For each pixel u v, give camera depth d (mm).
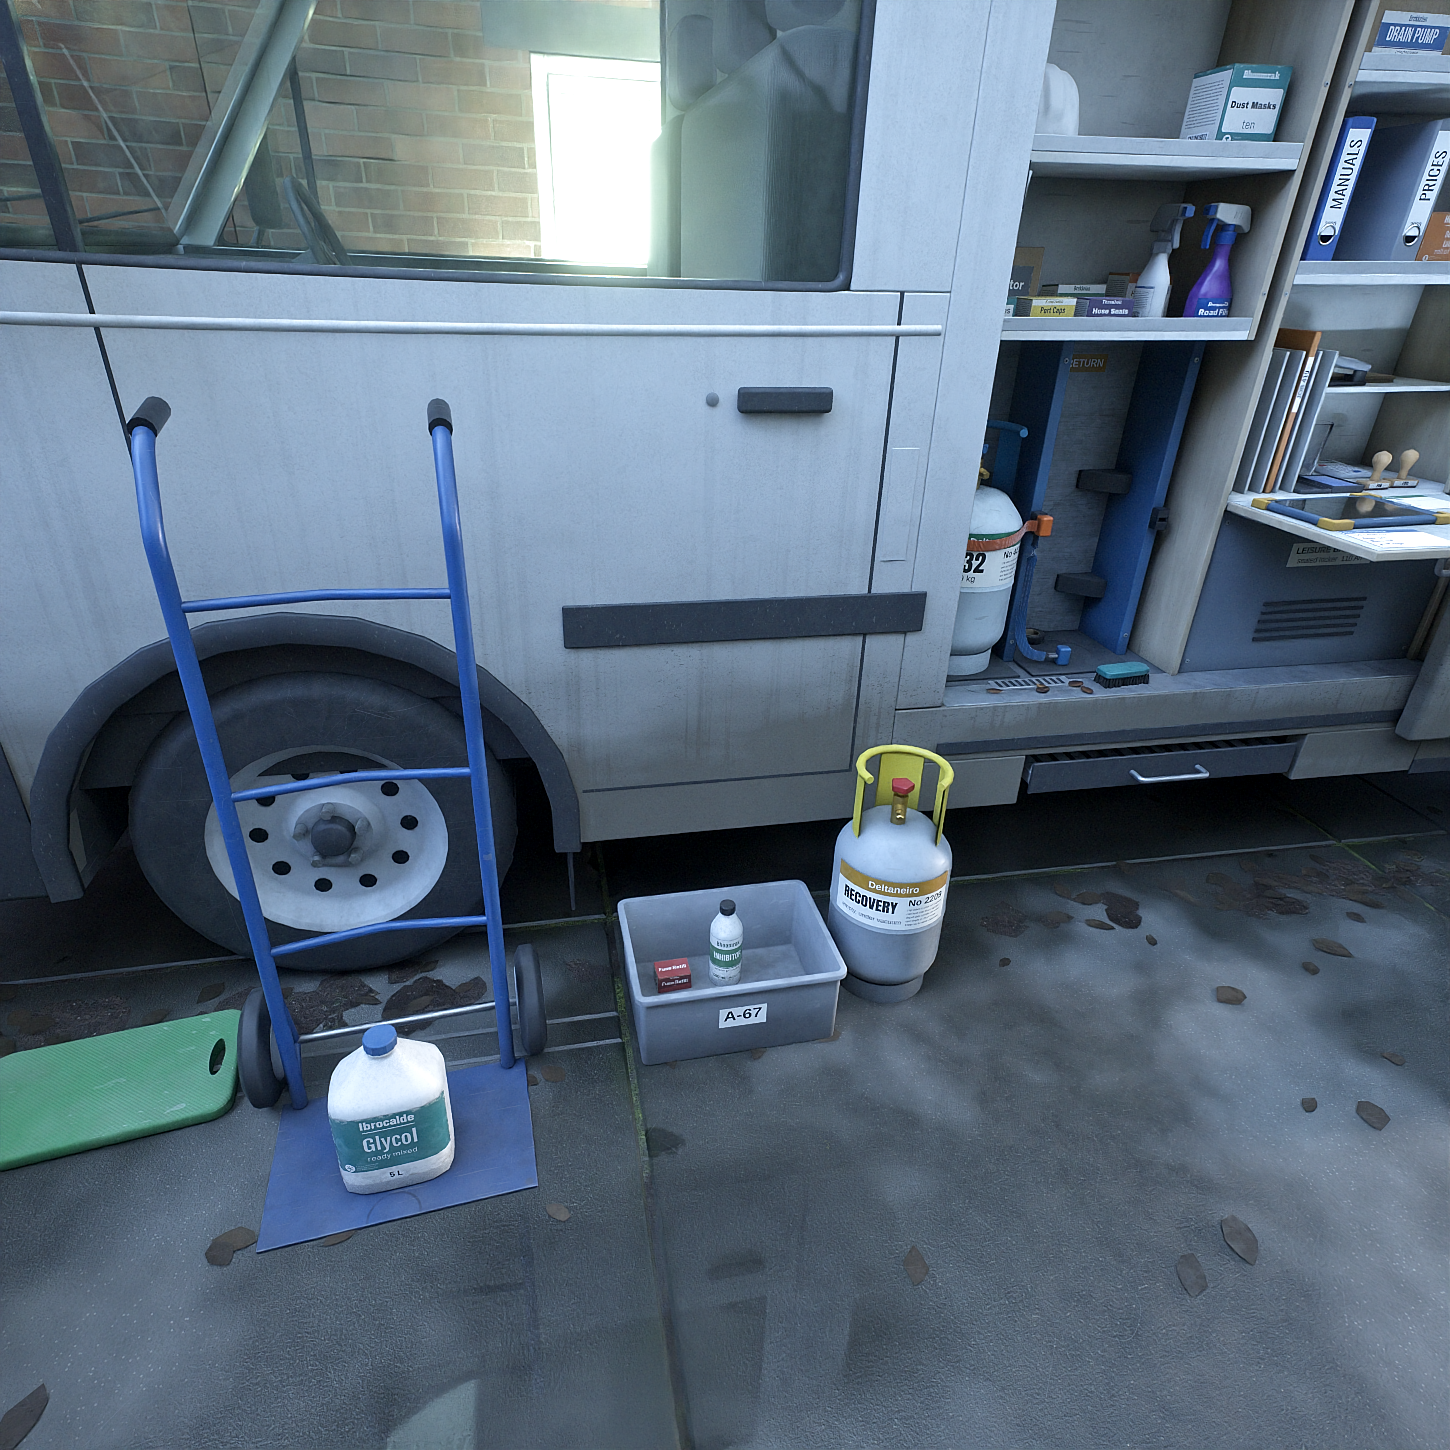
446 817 1768
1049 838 2446
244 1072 1518
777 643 1725
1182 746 2120
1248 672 2067
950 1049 1783
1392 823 2569
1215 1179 1556
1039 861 2350
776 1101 1660
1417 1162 1605
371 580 1522
